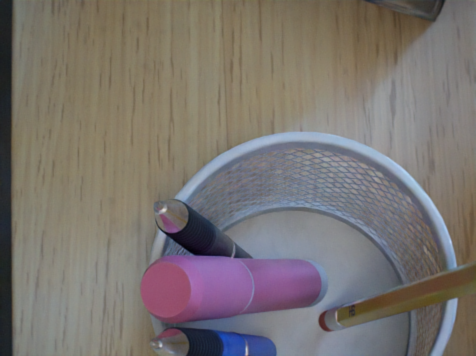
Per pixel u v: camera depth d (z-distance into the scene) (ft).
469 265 1.001
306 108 1.494
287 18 1.519
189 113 1.495
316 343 1.424
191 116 1.494
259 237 1.452
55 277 1.456
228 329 1.430
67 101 1.501
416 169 1.476
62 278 1.455
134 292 1.450
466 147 1.480
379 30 1.513
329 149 1.169
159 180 1.478
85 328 1.442
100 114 1.497
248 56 1.509
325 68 1.504
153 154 1.485
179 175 1.479
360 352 1.421
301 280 1.331
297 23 1.517
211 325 1.431
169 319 1.060
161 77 1.505
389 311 1.199
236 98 1.498
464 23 1.514
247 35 1.515
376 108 1.492
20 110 1.500
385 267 1.442
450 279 1.034
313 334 1.427
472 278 0.988
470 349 1.429
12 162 1.488
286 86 1.500
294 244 1.449
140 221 1.468
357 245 1.448
